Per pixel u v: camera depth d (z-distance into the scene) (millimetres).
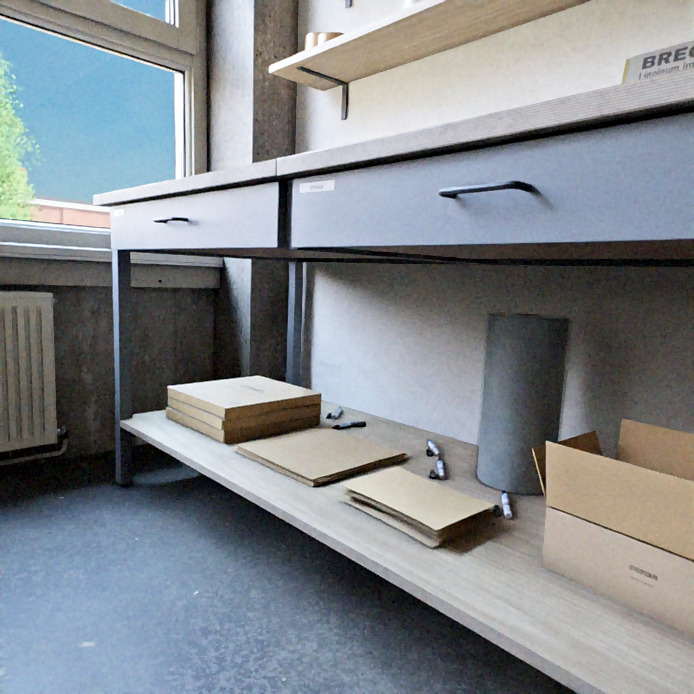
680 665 721
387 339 1894
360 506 1136
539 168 663
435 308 1736
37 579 1249
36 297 1769
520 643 745
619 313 1338
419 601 1213
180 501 1680
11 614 1126
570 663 712
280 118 2126
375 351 1939
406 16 1444
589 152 620
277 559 1363
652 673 703
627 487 815
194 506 1648
